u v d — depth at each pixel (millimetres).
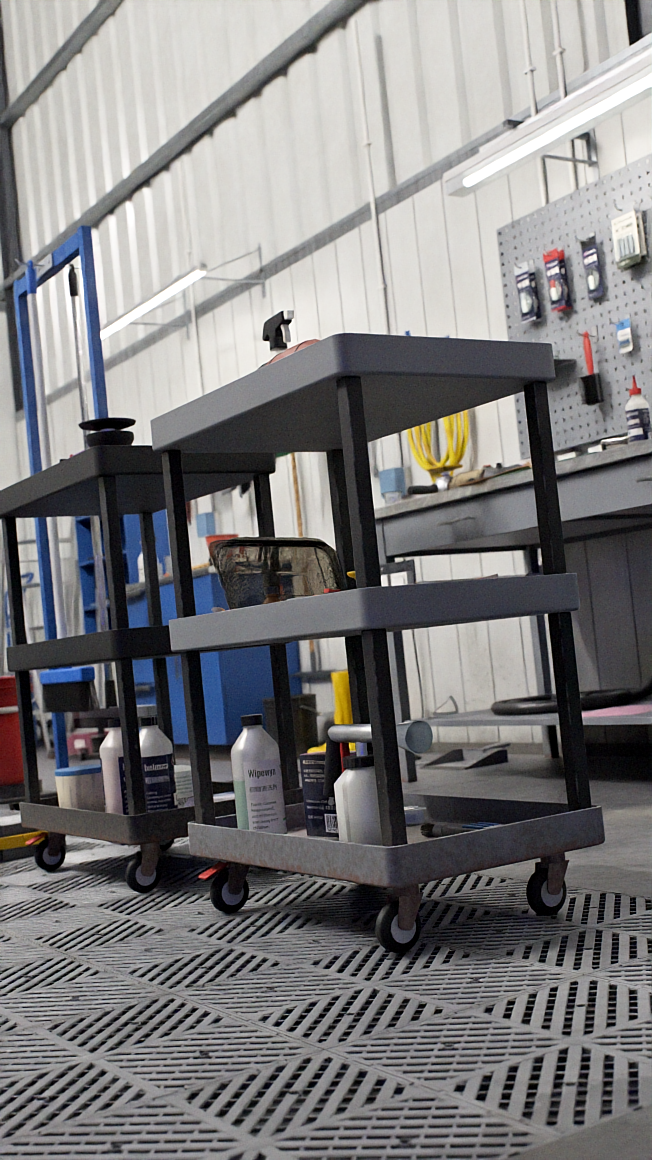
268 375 2114
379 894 2461
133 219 7739
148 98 7429
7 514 3186
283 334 2545
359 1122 1288
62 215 8599
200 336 6907
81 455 2764
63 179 8502
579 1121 1241
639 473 3453
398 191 5406
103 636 2723
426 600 1981
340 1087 1396
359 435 1964
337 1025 1628
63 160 8484
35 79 8596
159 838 2693
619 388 4386
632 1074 1363
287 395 2075
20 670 3156
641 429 3503
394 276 5468
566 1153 1161
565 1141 1188
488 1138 1214
